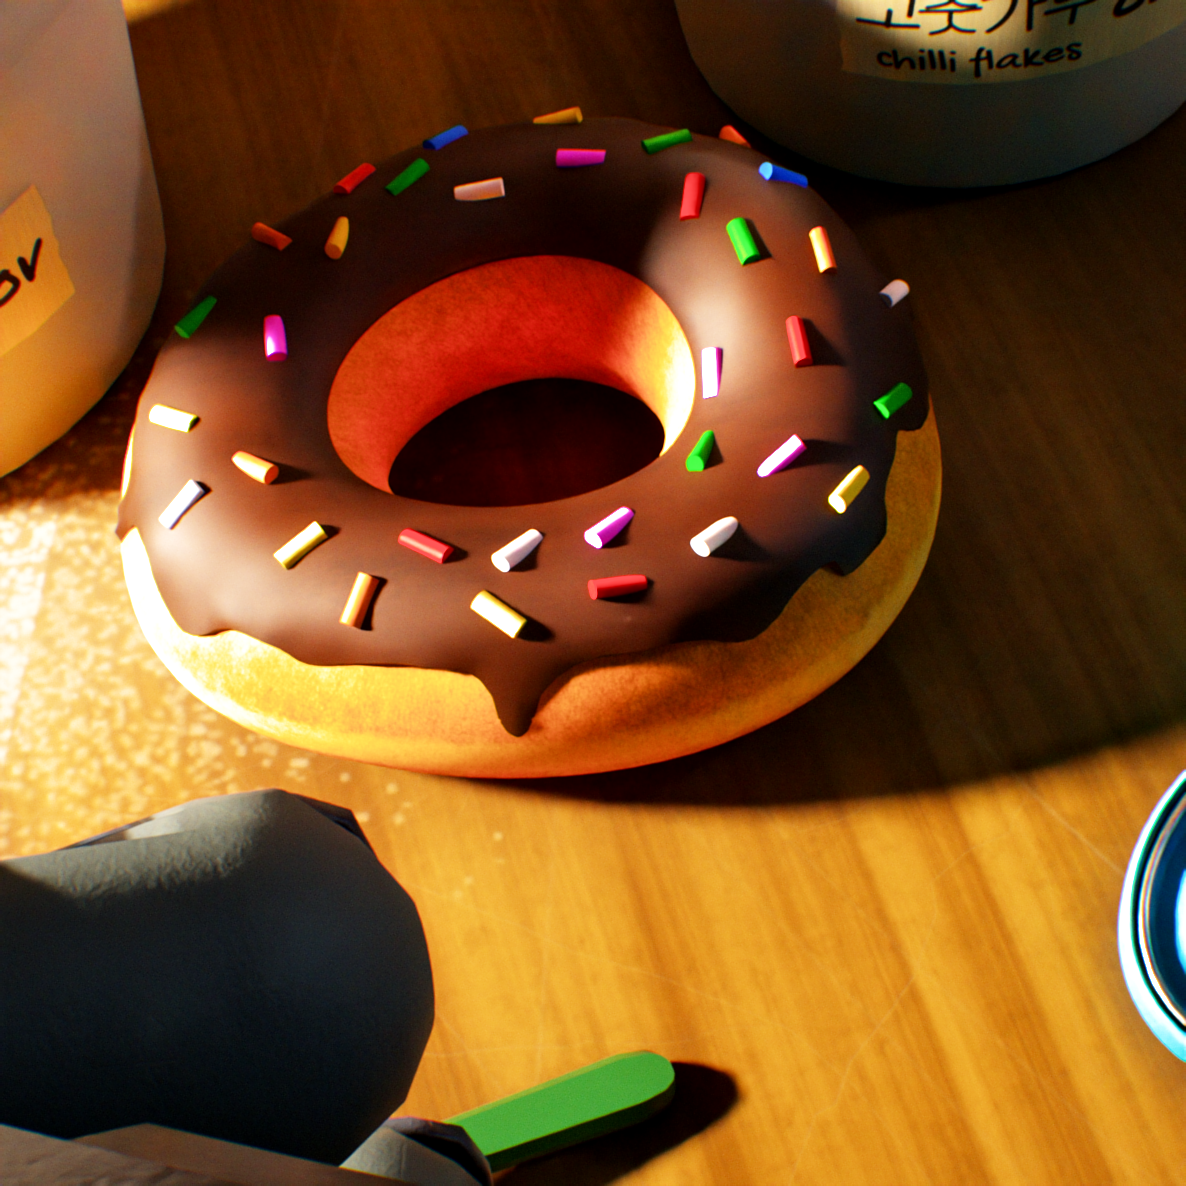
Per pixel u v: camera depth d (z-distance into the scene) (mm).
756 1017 278
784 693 281
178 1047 124
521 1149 265
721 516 273
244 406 290
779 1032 277
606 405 330
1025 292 334
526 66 369
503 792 298
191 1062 124
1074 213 341
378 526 277
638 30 371
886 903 285
